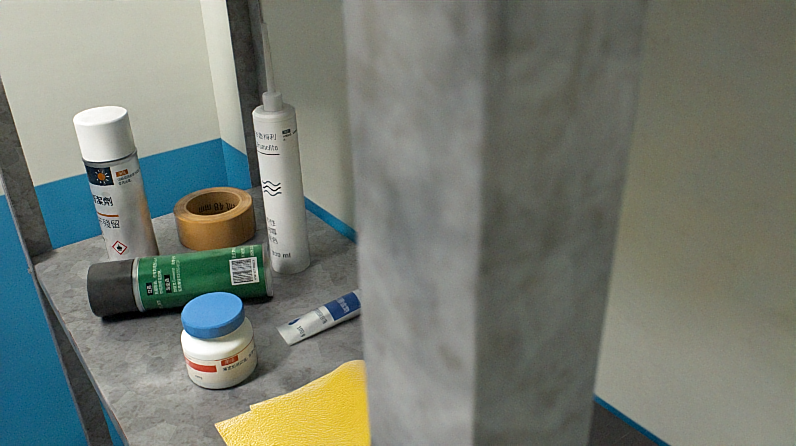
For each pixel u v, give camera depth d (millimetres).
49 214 1149
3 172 894
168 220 1035
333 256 933
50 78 1073
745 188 478
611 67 110
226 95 1197
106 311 798
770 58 437
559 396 140
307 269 906
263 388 709
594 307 135
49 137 1104
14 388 1224
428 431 139
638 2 108
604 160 118
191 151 1261
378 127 120
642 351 601
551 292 124
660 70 503
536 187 110
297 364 740
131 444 646
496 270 112
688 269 537
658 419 610
